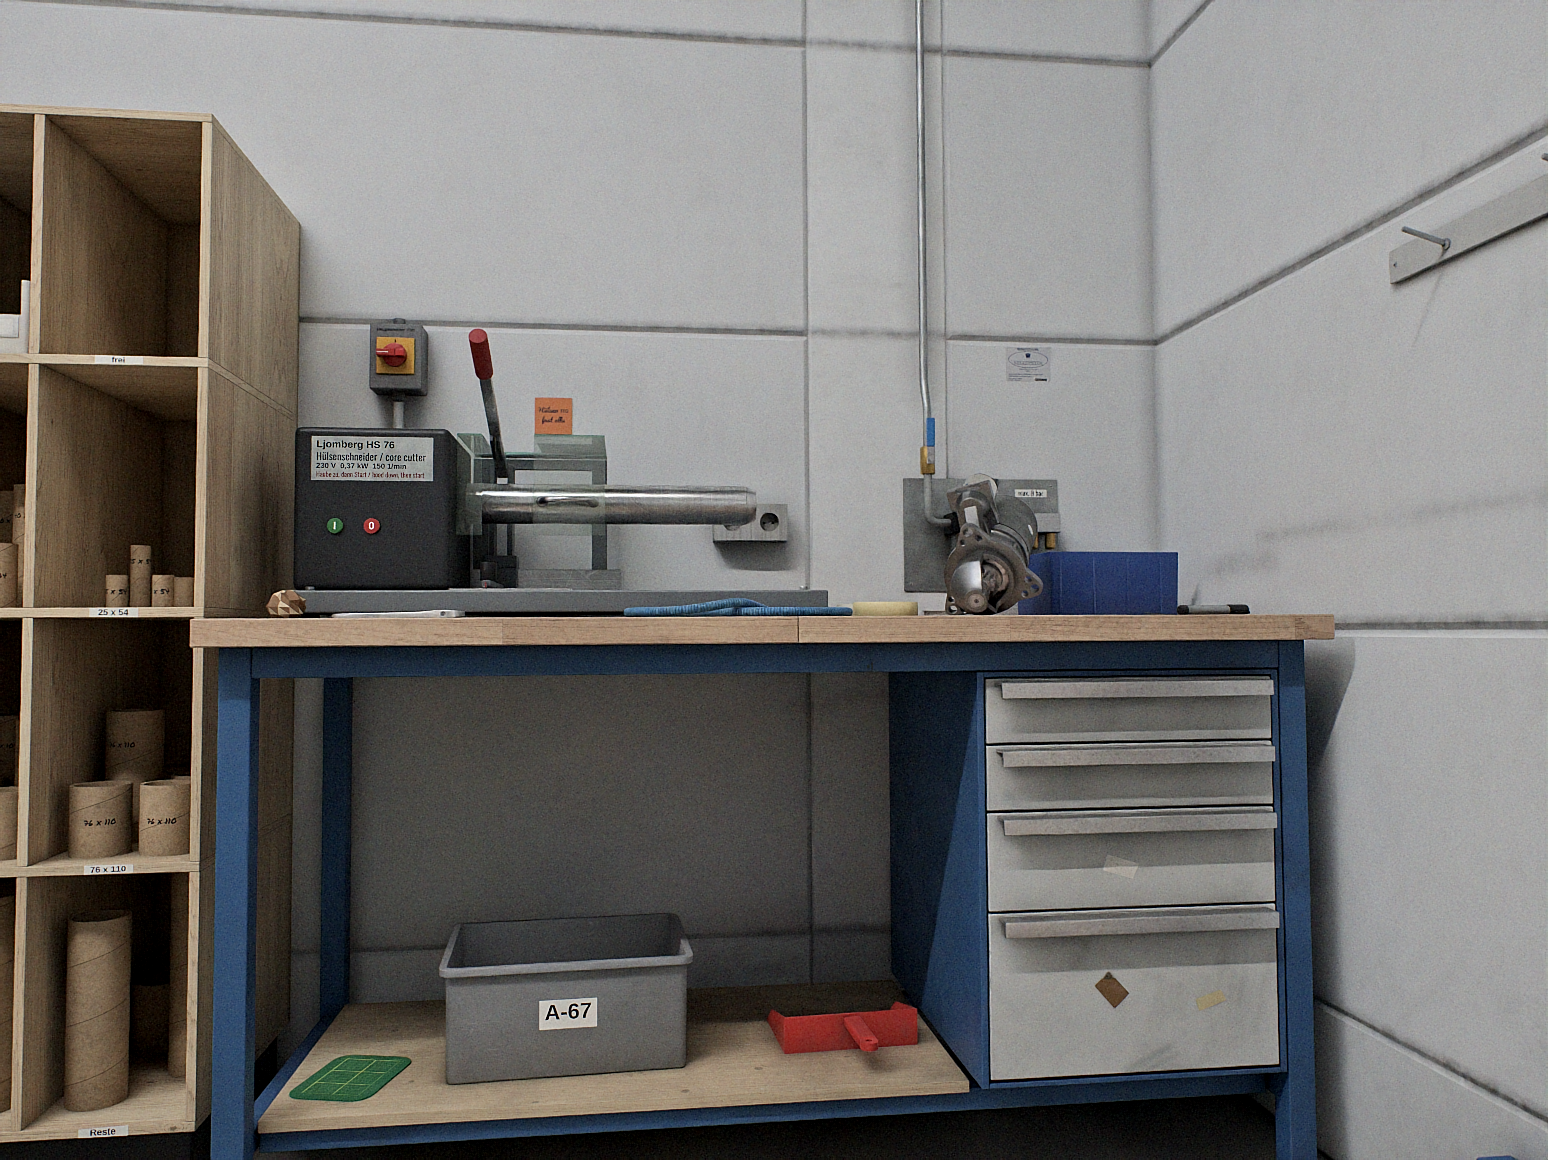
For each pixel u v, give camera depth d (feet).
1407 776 5.647
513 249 7.795
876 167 8.144
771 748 7.863
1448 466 5.366
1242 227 7.162
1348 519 6.109
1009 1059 5.783
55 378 6.002
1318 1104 6.373
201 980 5.847
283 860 7.243
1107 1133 6.622
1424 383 5.527
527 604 6.444
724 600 5.651
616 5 7.960
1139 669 6.122
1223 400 7.389
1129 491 8.273
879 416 8.064
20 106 5.876
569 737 7.695
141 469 7.066
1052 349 8.248
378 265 7.677
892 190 8.151
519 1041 5.976
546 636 5.444
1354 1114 6.058
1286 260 6.684
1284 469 6.704
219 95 7.597
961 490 6.672
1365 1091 5.968
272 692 7.018
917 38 8.101
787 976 7.806
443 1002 7.233
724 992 7.401
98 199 6.491
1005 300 8.220
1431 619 5.479
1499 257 5.053
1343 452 6.152
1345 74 6.135
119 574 6.760
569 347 7.813
